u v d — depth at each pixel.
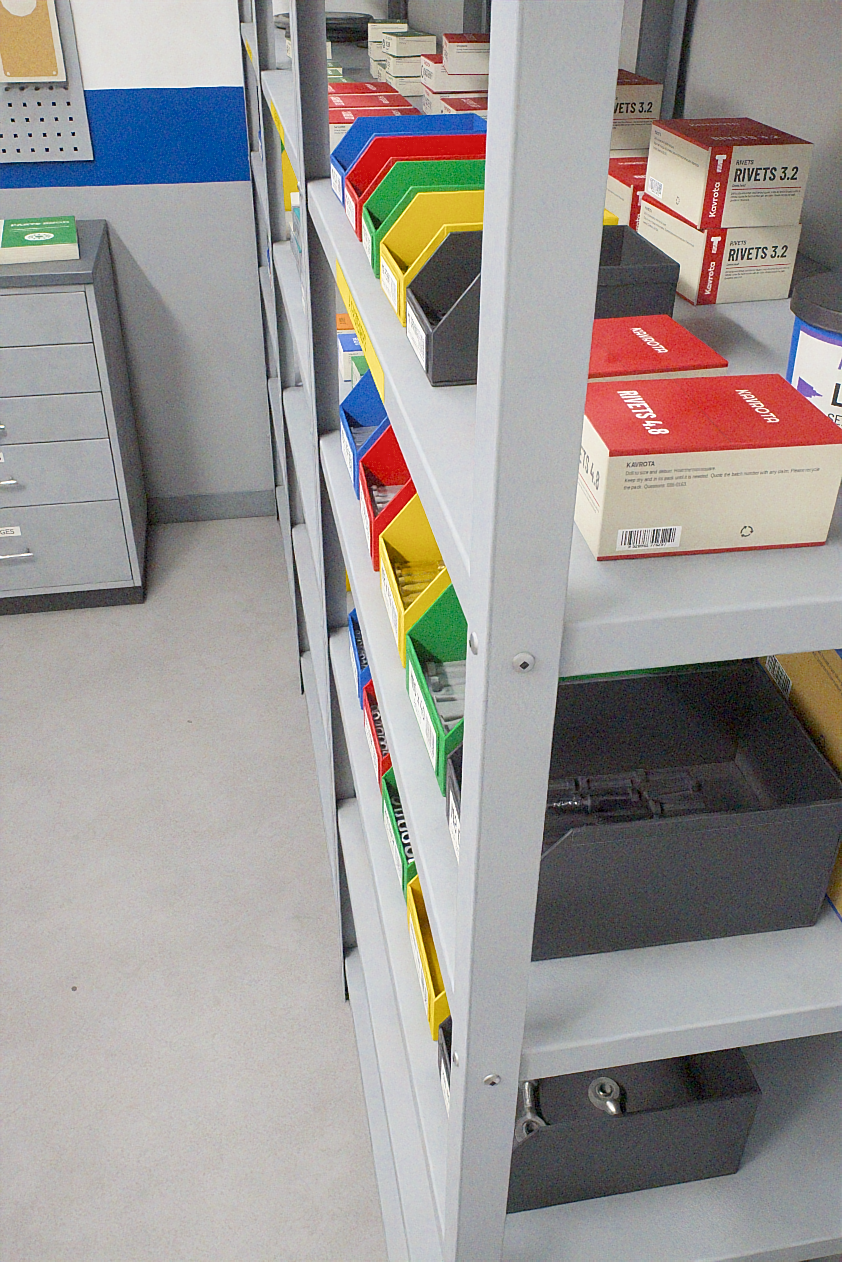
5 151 2.962
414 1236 1.225
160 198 3.096
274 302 2.288
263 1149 1.829
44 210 3.061
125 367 3.294
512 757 0.522
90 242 2.877
